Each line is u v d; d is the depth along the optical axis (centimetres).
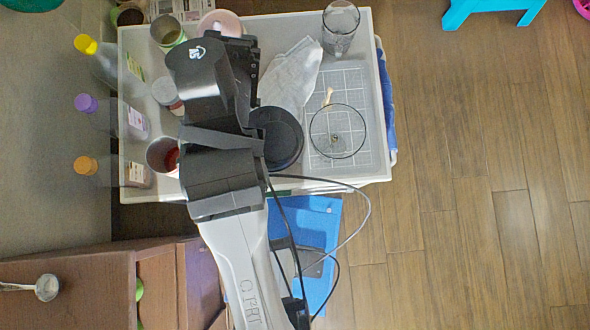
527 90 146.5
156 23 75.9
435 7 151.6
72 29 118.2
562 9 151.9
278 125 61.0
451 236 137.7
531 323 133.3
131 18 140.0
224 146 32.8
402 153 142.4
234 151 32.5
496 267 136.1
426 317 133.3
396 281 135.2
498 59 148.4
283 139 60.6
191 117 32.4
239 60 42.0
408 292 134.6
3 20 89.5
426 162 141.9
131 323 52.3
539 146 143.1
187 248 82.5
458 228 138.2
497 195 140.2
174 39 82.6
